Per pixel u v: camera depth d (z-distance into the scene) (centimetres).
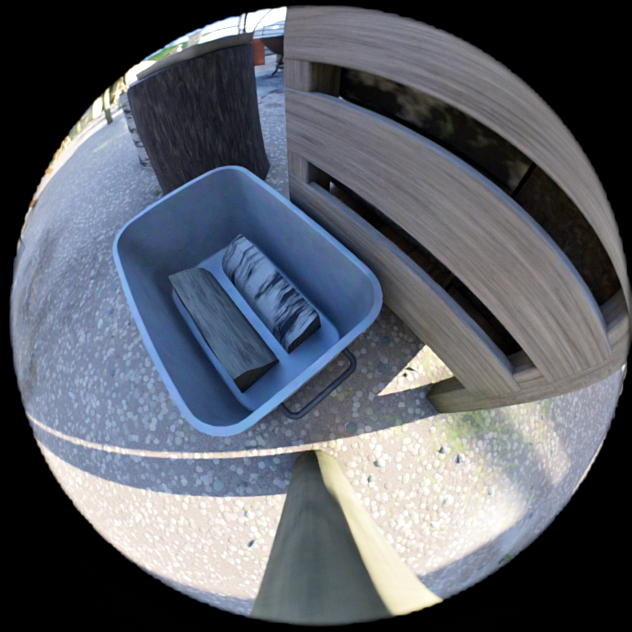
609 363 9.0
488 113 9.3
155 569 20.7
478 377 26.3
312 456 31.7
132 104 27.8
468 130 15.3
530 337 16.9
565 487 29.4
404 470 37.2
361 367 44.9
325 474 21.1
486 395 26.7
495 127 9.7
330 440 39.2
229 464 36.3
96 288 49.0
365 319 27.1
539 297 14.4
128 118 48.1
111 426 36.0
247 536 30.6
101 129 125.3
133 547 22.9
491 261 16.8
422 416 41.4
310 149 25.5
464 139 16.5
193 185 37.2
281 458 37.5
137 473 32.9
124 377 40.7
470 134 15.5
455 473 36.6
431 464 37.5
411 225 21.9
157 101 28.6
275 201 35.9
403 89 16.6
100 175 74.5
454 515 32.7
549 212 13.7
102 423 35.8
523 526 27.6
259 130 55.2
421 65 9.7
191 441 37.3
